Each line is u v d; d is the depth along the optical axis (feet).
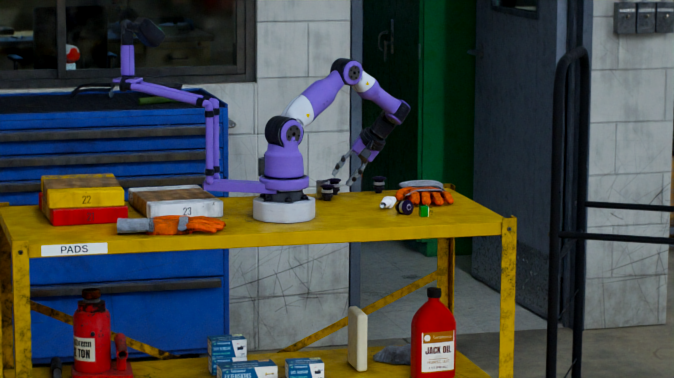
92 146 19.778
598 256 23.573
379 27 29.407
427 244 28.019
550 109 23.681
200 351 20.542
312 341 16.070
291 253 22.519
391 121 15.295
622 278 23.713
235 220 14.620
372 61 29.877
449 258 16.255
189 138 20.035
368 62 30.107
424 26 27.405
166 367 15.501
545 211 23.996
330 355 15.906
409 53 27.909
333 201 15.457
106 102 20.437
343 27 22.198
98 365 14.952
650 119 23.432
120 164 19.890
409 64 27.932
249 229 14.264
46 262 19.866
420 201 15.428
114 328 20.185
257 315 22.557
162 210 14.572
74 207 14.392
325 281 22.693
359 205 15.282
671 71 23.392
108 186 14.604
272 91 22.110
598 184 23.401
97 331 14.901
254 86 22.043
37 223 14.466
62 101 20.516
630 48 23.195
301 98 14.627
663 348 22.811
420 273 26.946
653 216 23.675
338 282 22.738
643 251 23.724
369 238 14.342
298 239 14.196
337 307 22.790
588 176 23.312
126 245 13.860
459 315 24.453
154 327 20.298
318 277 22.661
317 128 22.332
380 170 29.691
